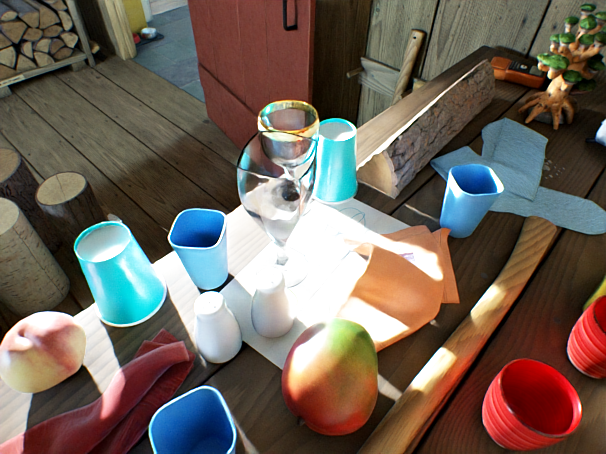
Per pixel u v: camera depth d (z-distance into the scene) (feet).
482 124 2.729
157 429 1.146
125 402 1.369
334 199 2.168
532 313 1.741
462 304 1.768
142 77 8.977
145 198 6.338
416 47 4.123
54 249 5.529
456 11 3.772
